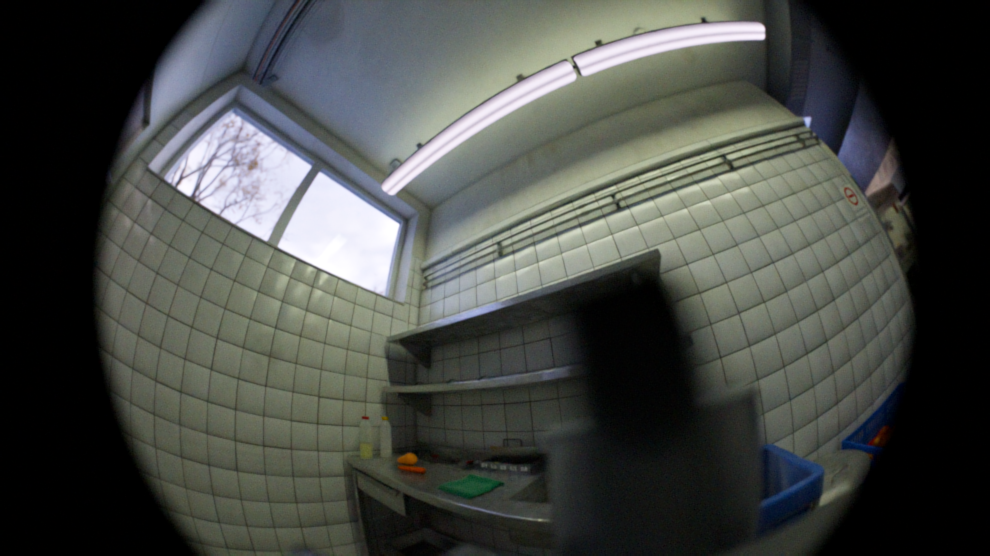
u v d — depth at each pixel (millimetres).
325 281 1177
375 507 854
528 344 1211
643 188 1164
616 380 52
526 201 1624
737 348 659
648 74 1139
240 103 670
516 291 1380
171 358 263
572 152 1575
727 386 158
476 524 898
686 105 1152
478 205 1914
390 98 1262
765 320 610
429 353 1548
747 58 668
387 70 1066
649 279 61
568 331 66
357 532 666
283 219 1100
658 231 1039
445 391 1079
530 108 1484
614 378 52
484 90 1332
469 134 1295
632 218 1145
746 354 625
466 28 908
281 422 683
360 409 1108
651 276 62
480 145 1754
